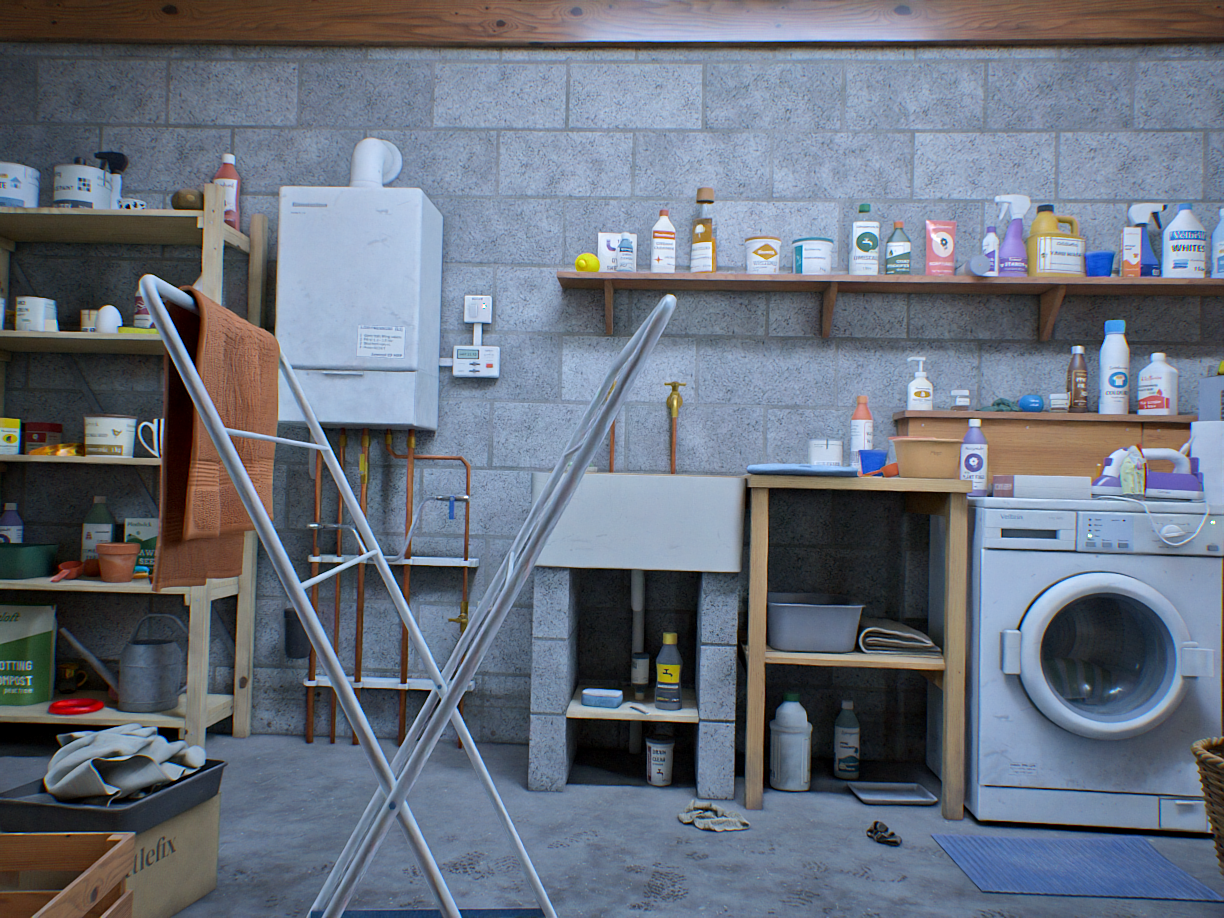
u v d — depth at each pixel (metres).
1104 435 3.160
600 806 2.778
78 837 1.761
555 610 2.903
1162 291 3.241
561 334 3.428
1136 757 2.679
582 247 3.428
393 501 3.447
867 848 2.515
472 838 2.506
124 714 3.146
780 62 3.407
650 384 3.404
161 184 3.522
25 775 2.953
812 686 3.350
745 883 2.270
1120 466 2.772
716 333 3.396
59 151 3.545
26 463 3.525
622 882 2.255
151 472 3.499
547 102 3.448
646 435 3.401
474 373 3.403
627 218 3.422
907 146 3.373
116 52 3.541
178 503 1.263
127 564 3.192
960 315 3.349
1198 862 2.504
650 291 3.413
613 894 2.188
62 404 3.523
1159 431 3.151
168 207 3.518
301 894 2.152
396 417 3.127
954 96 3.368
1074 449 3.164
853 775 3.105
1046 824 2.745
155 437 3.208
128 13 3.505
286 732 3.449
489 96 3.461
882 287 3.272
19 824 1.896
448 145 3.465
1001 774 2.698
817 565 3.357
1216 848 2.146
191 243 3.475
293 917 2.040
